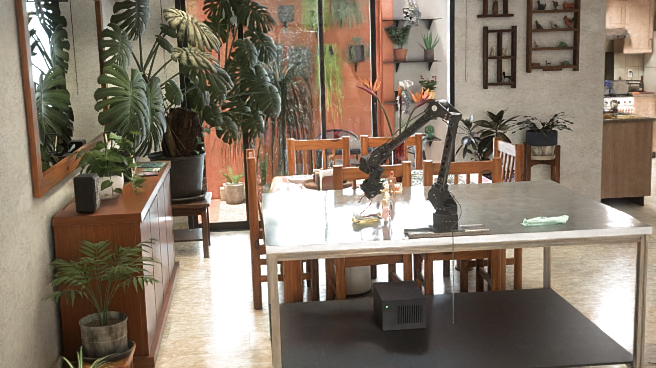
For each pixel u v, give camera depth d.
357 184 5.691
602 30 7.793
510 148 5.688
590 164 8.007
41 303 4.174
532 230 3.696
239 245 7.180
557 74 7.816
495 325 4.382
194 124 6.763
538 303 4.717
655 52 11.266
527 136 7.653
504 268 5.351
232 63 7.078
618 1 11.109
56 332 4.467
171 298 5.687
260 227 7.775
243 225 7.805
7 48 3.782
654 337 4.770
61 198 4.739
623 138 8.158
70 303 4.448
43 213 4.301
